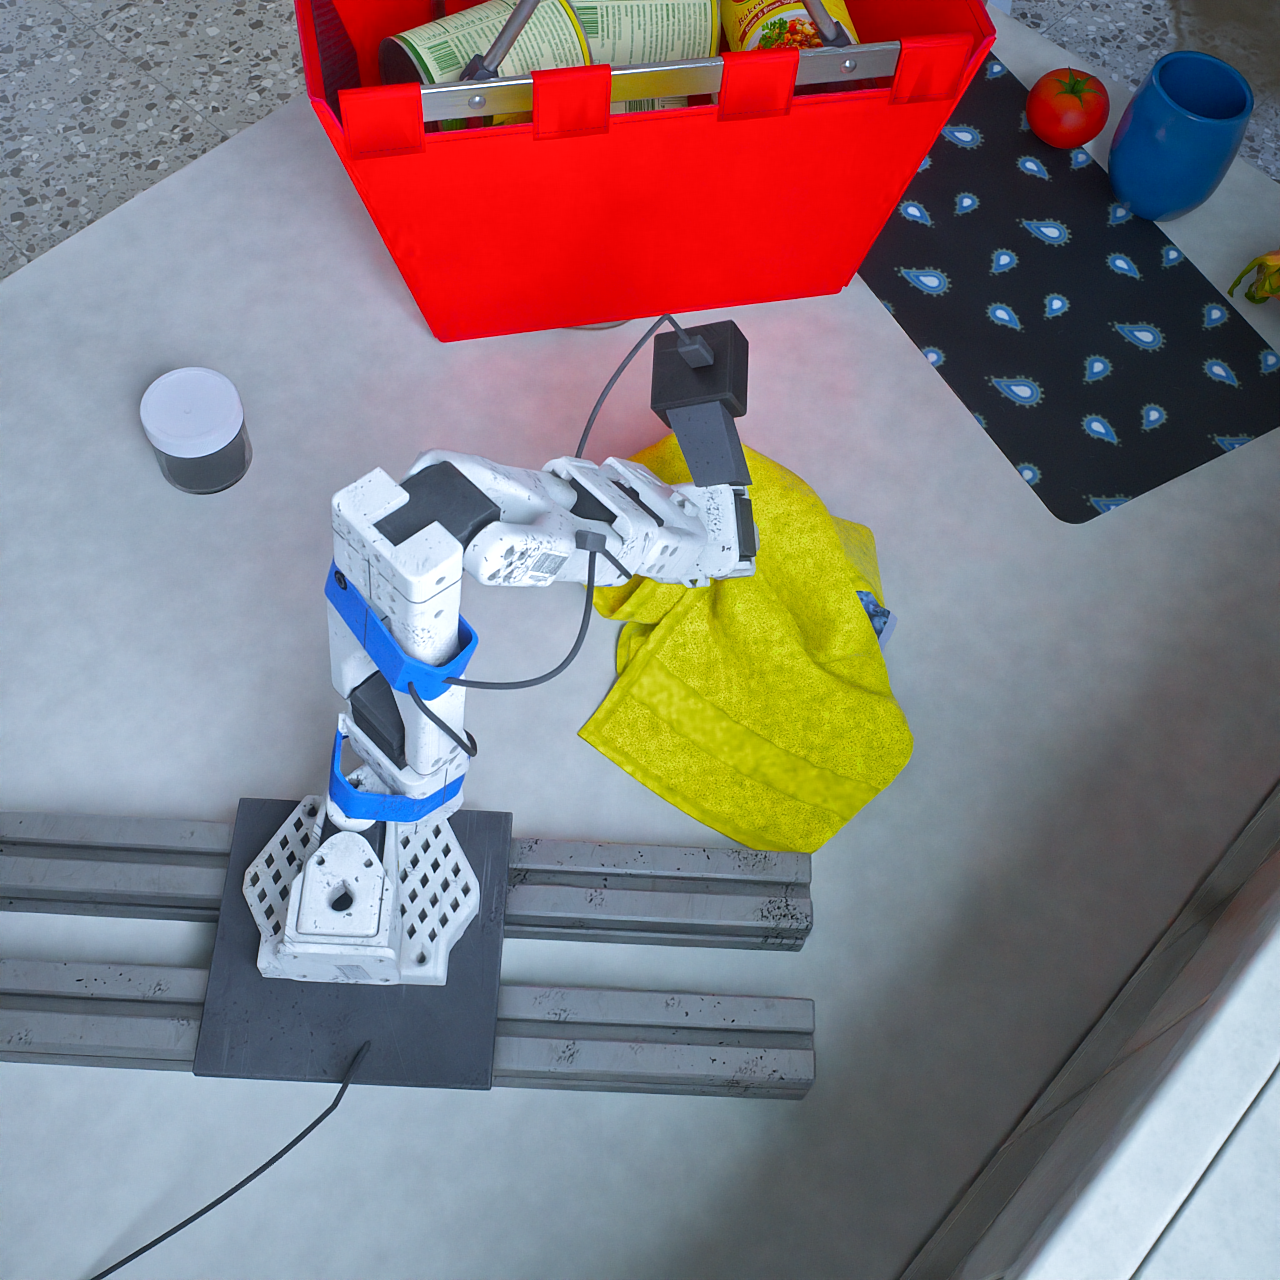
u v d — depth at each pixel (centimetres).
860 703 80.8
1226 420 96.0
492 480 59.0
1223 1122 45.1
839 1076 73.9
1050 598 88.6
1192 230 104.6
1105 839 81.2
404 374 93.5
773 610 81.6
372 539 52.5
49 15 217.8
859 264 96.0
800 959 76.7
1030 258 101.8
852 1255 69.9
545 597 86.2
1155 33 233.0
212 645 83.2
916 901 78.7
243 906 71.3
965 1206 86.7
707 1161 71.5
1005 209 103.9
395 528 53.5
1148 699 85.7
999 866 80.0
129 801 78.4
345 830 66.6
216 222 98.6
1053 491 92.2
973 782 82.3
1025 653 86.6
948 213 103.3
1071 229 103.4
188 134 207.5
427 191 82.6
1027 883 79.6
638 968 75.9
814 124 84.6
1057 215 104.0
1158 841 81.4
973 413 94.8
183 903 72.9
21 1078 71.1
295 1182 69.7
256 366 93.0
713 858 74.8
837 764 81.4
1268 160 220.4
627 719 82.4
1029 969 77.3
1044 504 91.9
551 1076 70.1
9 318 93.6
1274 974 47.5
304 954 63.5
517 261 88.9
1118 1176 44.1
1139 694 85.8
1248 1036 46.5
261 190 100.3
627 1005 70.9
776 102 82.4
